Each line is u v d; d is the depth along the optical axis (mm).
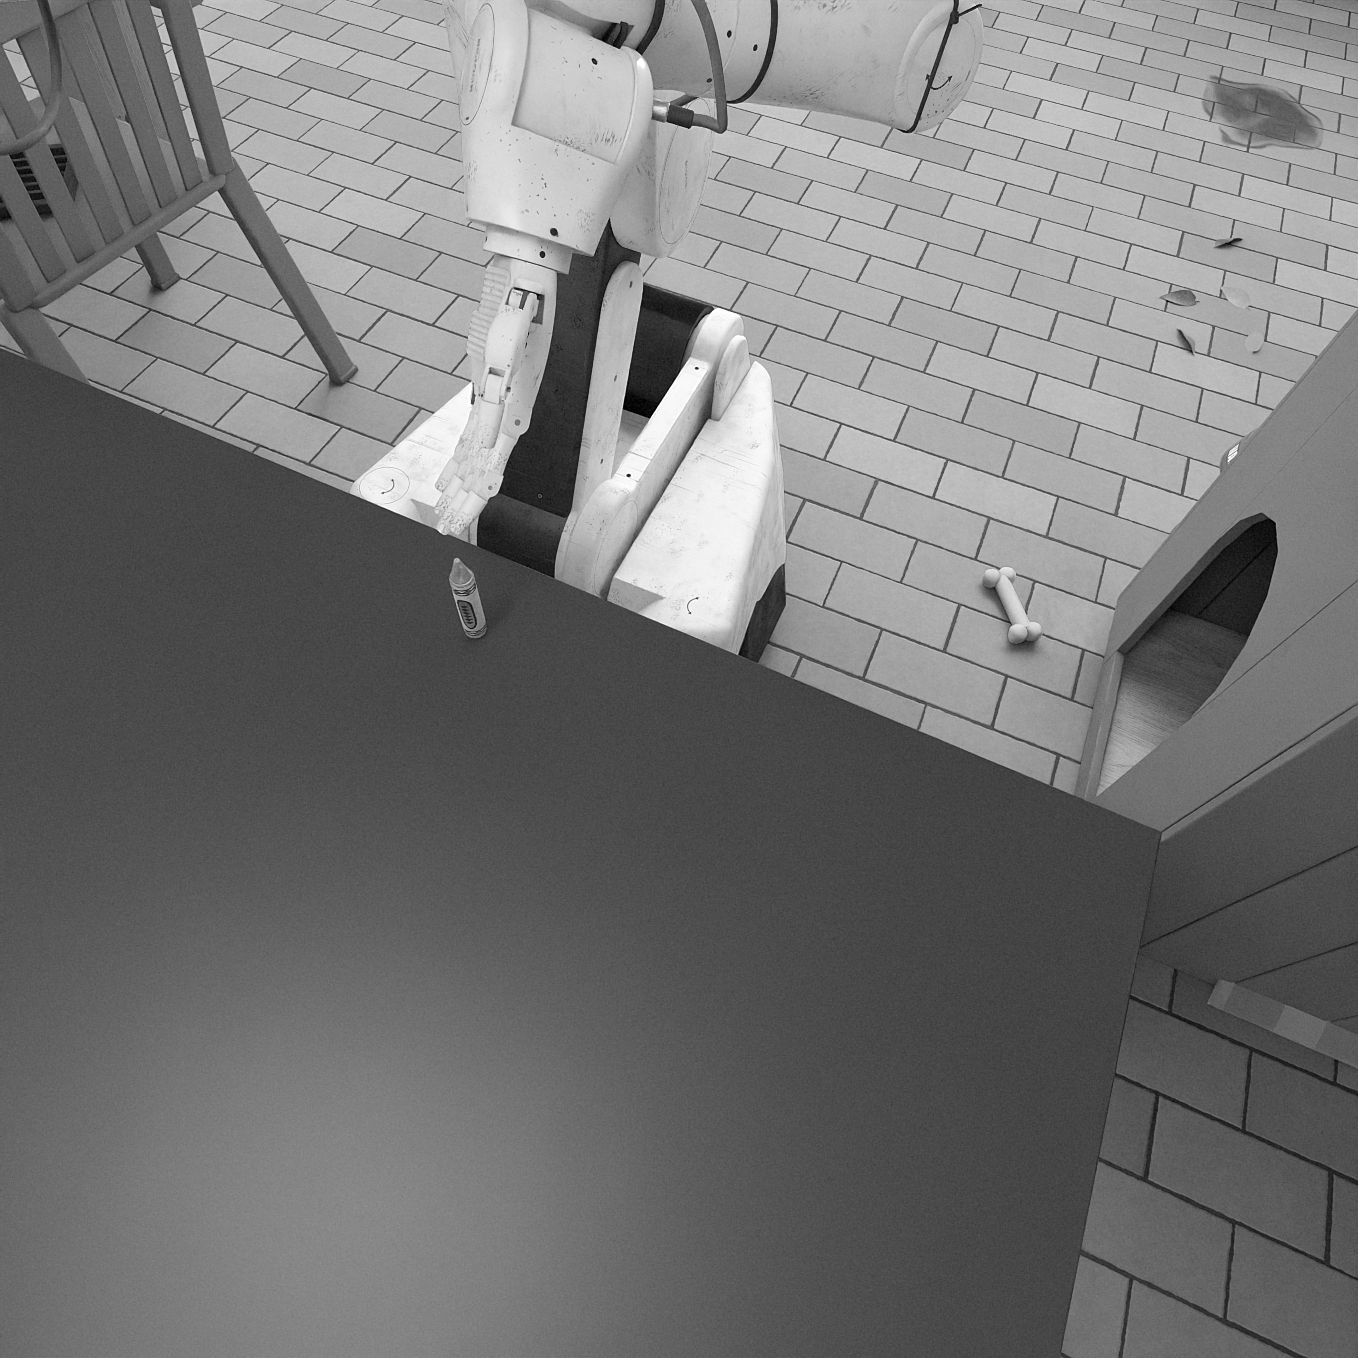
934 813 603
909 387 1832
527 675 645
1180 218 2170
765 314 1930
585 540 1027
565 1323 454
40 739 605
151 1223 469
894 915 566
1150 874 587
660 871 575
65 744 604
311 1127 494
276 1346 445
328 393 1759
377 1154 488
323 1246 466
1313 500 947
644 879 572
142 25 1174
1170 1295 1058
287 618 662
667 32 530
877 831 595
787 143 2271
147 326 1837
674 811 596
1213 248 2114
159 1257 461
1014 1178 494
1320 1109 1167
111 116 1207
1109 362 1894
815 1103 510
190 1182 479
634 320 959
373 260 1972
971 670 1490
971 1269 472
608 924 557
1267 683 886
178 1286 455
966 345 1904
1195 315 1985
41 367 784
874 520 1648
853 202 2152
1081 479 1720
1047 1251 478
